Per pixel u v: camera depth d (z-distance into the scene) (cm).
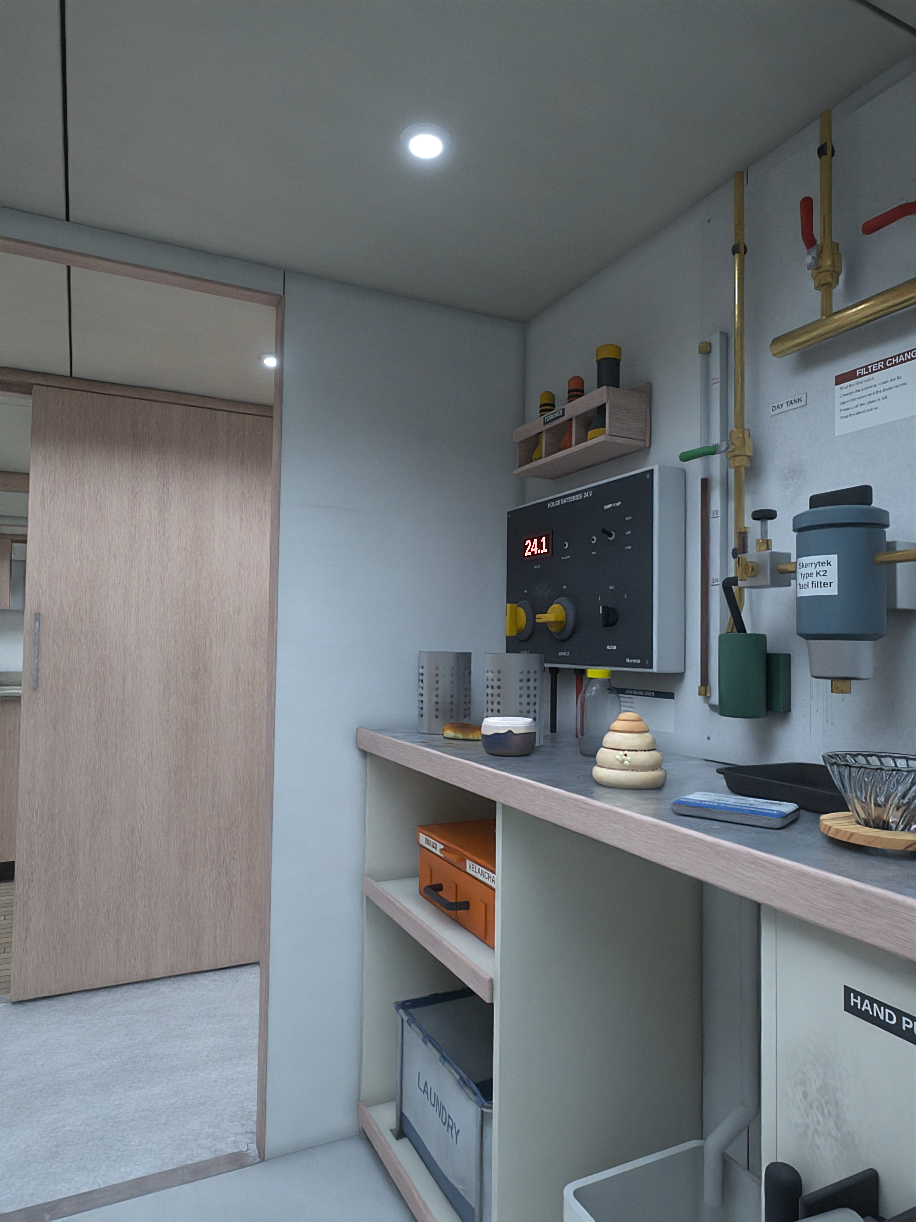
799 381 120.5
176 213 150.2
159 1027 220.7
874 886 62.3
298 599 171.3
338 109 120.3
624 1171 118.4
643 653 142.4
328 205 146.7
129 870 247.3
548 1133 122.0
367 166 134.5
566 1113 123.6
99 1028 219.6
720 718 133.1
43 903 236.6
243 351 221.0
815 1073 68.6
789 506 121.5
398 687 181.0
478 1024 175.0
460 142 127.8
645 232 154.6
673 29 103.8
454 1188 141.1
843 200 114.4
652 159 131.5
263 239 159.4
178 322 201.5
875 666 107.6
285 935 167.9
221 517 263.2
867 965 64.5
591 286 173.7
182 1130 174.4
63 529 242.1
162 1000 237.3
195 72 112.9
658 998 132.3
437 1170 147.0
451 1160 141.2
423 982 179.4
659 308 152.7
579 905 125.9
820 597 98.1
